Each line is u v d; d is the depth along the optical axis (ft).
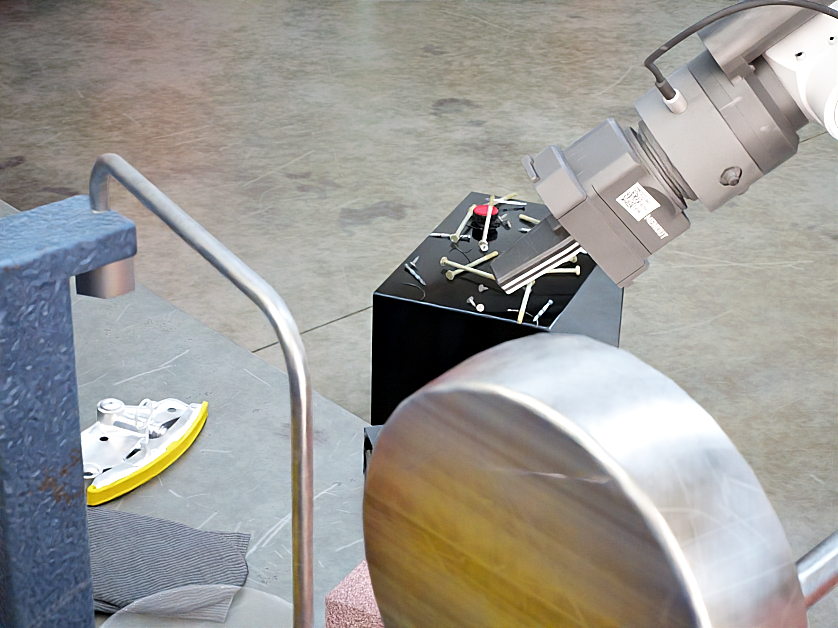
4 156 11.814
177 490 3.132
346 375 9.246
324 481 3.171
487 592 1.271
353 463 3.228
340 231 10.872
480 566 1.268
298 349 1.407
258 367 3.543
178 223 1.554
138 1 14.977
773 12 3.435
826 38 3.461
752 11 3.447
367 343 9.571
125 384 3.467
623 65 13.817
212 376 3.505
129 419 3.266
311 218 11.036
